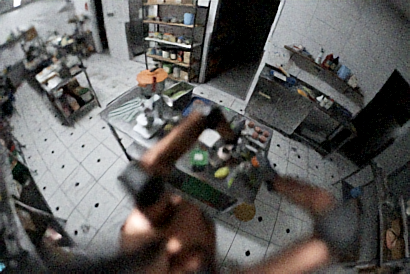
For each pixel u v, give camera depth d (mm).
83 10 2585
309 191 287
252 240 1376
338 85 1701
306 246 180
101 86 2651
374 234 1330
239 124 855
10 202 403
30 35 1230
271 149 2233
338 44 1292
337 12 968
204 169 887
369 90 1373
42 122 1828
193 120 444
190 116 459
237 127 845
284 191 360
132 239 386
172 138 401
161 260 361
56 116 1973
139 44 3512
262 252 1294
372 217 1569
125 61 3500
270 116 2285
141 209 364
